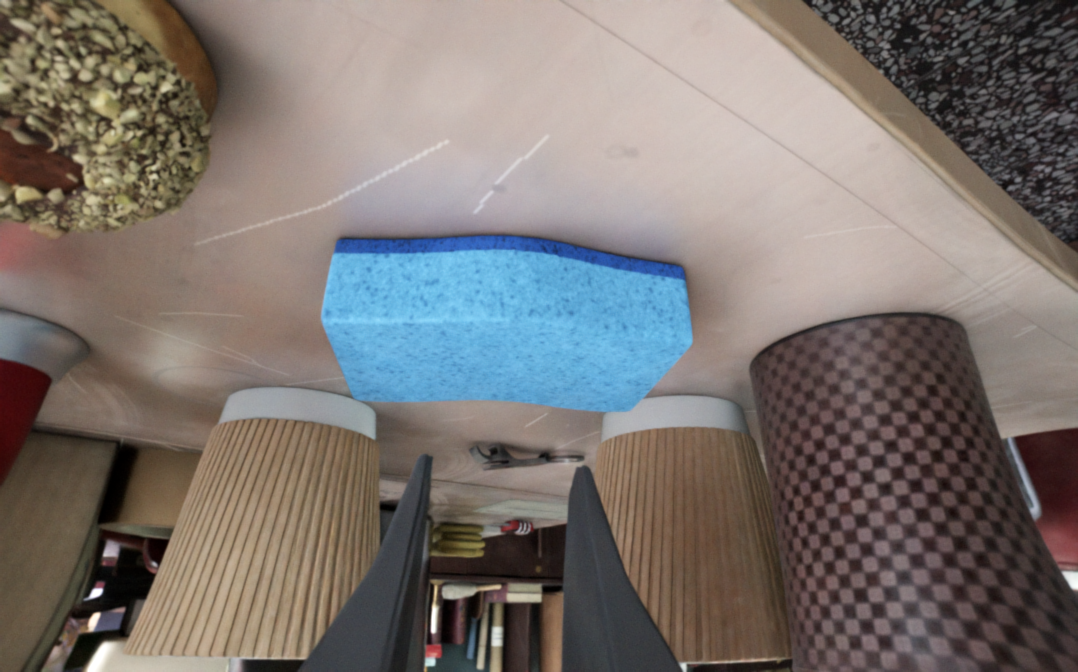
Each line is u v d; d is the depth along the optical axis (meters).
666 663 0.102
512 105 0.121
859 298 0.194
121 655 0.790
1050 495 1.409
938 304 0.198
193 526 0.239
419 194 0.147
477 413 0.308
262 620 0.218
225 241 0.166
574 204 0.150
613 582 0.114
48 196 0.101
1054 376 0.258
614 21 0.104
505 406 0.298
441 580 2.670
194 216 0.155
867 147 0.131
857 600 0.174
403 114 0.124
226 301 0.198
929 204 0.149
